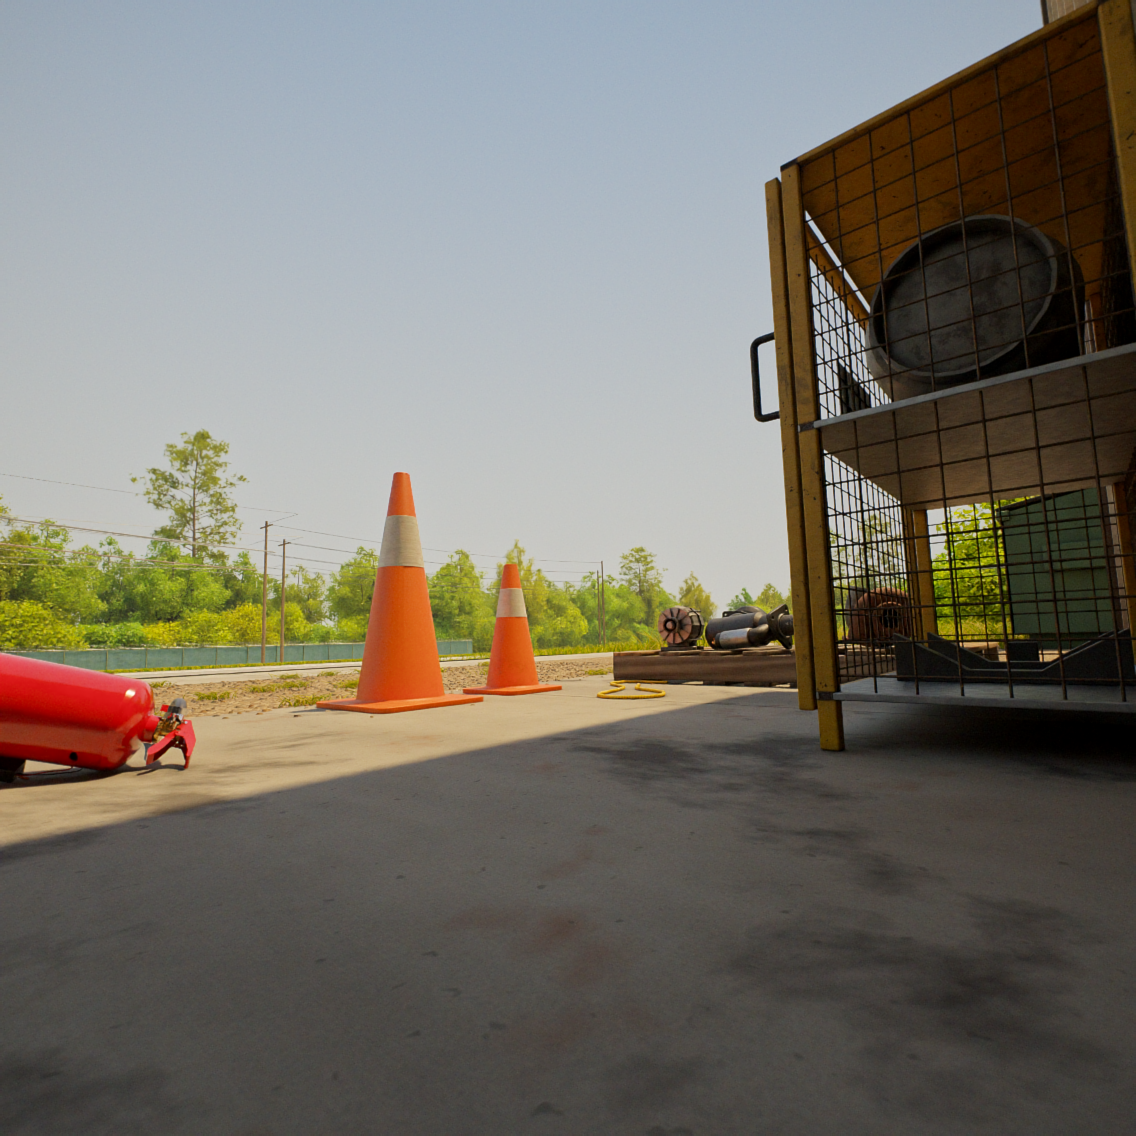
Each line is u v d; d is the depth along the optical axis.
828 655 0.932
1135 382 0.819
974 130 0.957
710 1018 0.287
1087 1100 0.231
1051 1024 0.276
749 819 0.593
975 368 0.916
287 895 0.442
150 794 0.762
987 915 0.382
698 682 2.343
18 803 0.734
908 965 0.328
